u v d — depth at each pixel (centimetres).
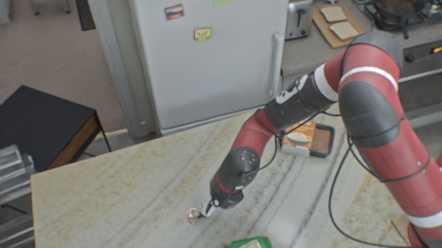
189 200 133.6
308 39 189.3
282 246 123.1
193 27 143.3
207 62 157.1
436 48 196.7
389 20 195.9
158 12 134.7
